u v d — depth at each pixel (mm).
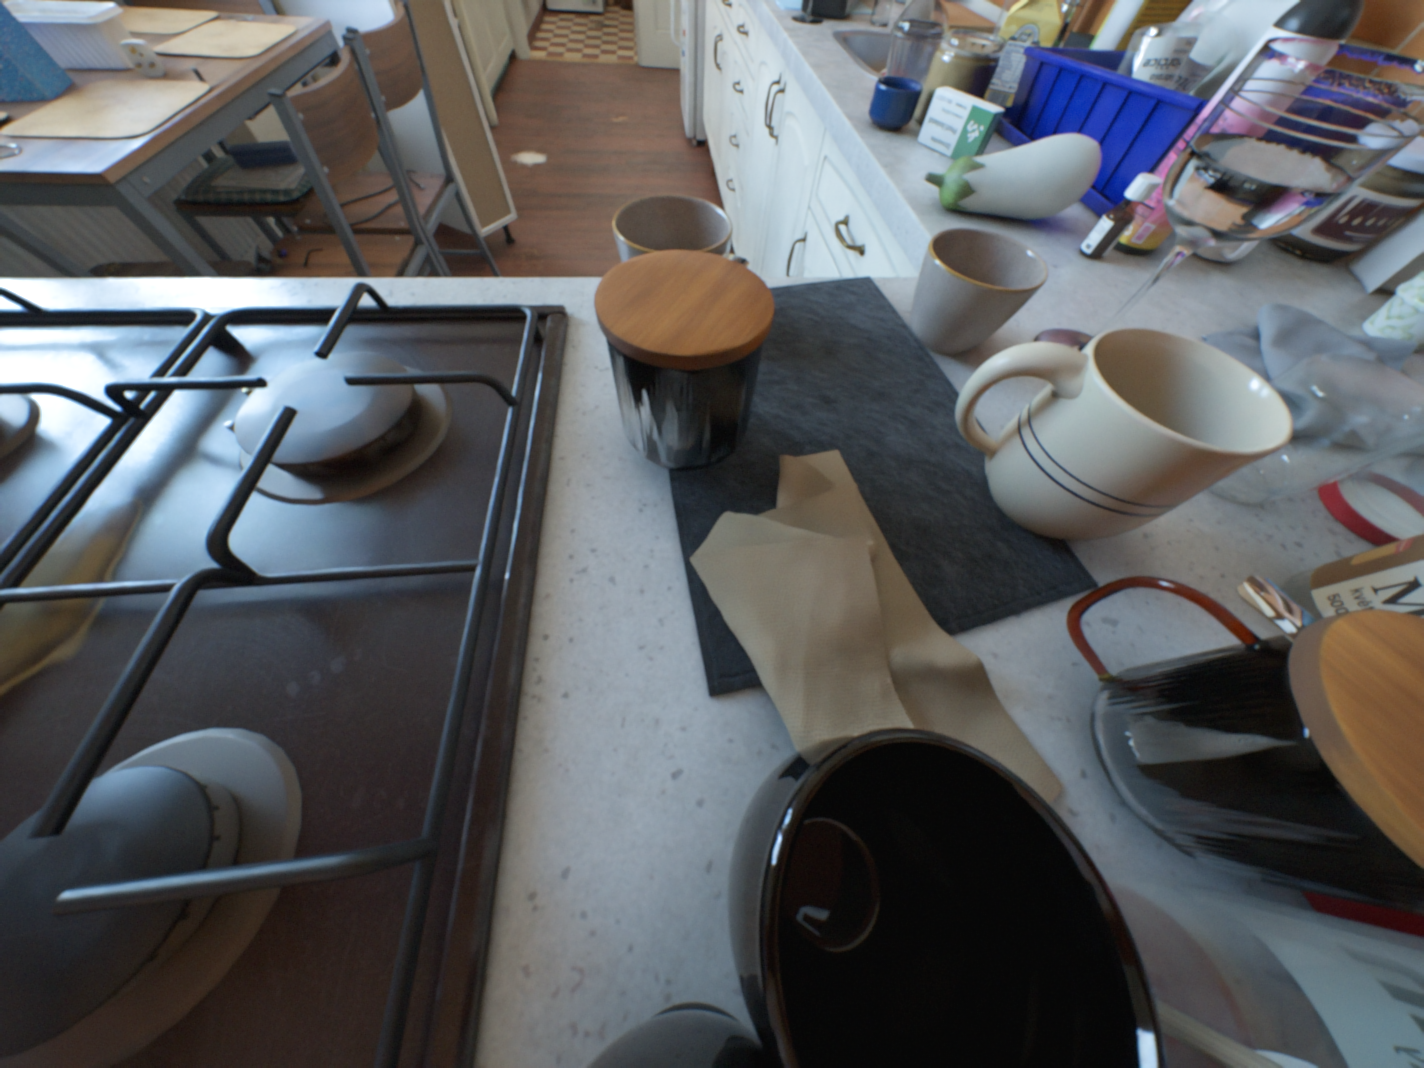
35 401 278
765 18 1056
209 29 1050
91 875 143
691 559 236
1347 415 341
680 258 225
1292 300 444
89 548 227
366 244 1164
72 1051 137
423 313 328
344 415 254
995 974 129
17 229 680
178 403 284
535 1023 151
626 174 2447
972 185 473
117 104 790
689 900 171
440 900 163
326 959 153
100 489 247
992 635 236
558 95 3061
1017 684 222
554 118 2829
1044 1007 111
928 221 493
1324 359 367
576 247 2008
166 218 1287
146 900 129
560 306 352
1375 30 514
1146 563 266
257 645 207
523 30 3351
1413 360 399
